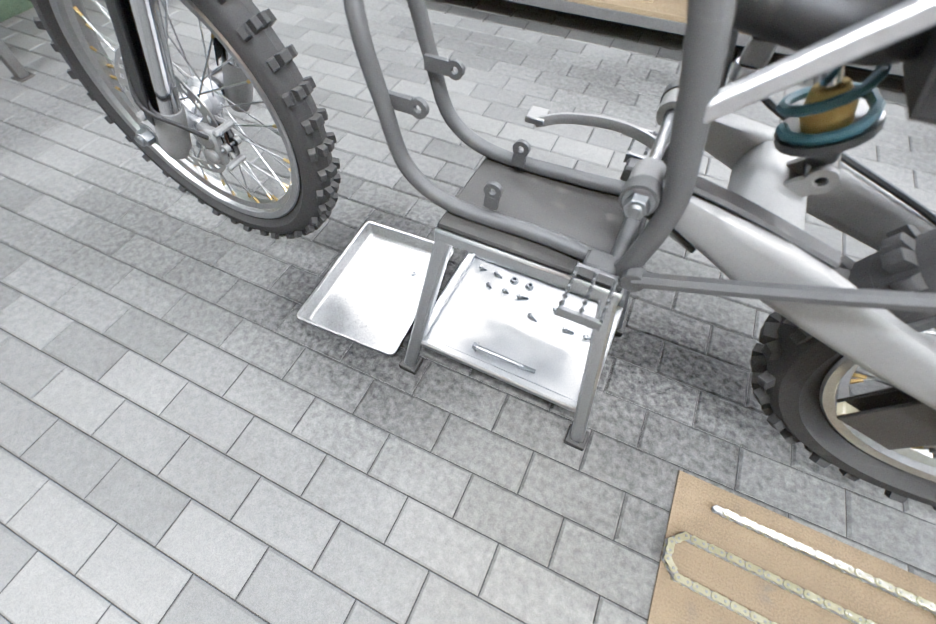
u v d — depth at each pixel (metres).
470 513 0.852
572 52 1.848
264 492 0.877
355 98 1.670
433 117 1.589
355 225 1.288
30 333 1.091
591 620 0.756
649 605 0.767
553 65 1.784
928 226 0.560
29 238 1.272
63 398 0.992
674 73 1.744
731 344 1.055
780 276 0.465
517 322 0.975
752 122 0.549
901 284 0.482
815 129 0.449
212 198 1.141
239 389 1.002
